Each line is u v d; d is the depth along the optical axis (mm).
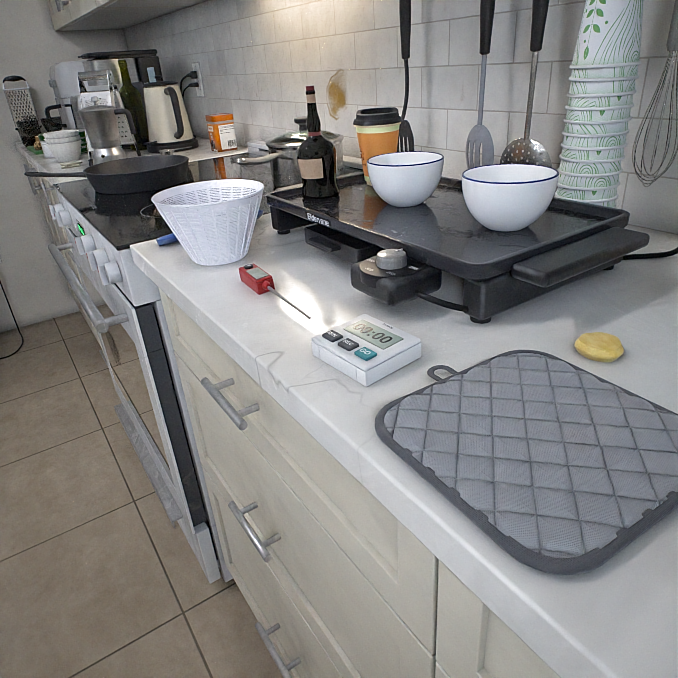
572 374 439
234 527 1080
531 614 277
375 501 481
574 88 663
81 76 1643
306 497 617
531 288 570
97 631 1260
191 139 1896
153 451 1368
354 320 533
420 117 1106
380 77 1171
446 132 1058
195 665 1172
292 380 482
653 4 691
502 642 376
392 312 593
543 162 825
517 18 856
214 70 1884
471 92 977
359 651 651
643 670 242
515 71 888
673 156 673
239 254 780
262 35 1536
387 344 483
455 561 324
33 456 1862
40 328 2816
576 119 670
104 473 1757
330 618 711
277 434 659
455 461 356
